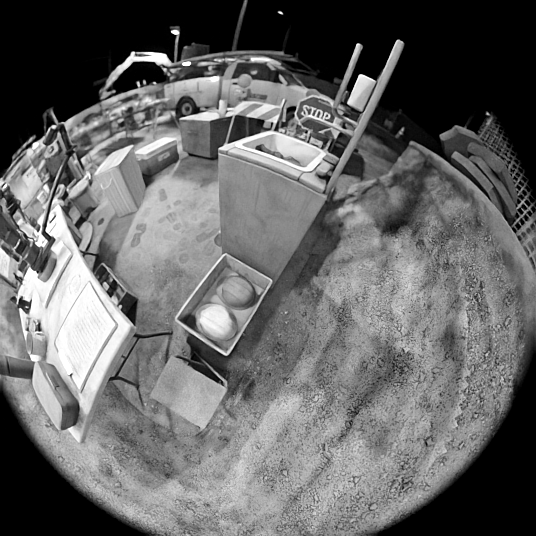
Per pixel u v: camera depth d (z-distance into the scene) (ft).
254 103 3.851
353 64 0.352
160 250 4.043
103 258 3.566
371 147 12.766
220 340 3.052
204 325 2.813
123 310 2.968
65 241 1.201
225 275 3.726
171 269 3.875
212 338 3.030
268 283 3.374
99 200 4.521
